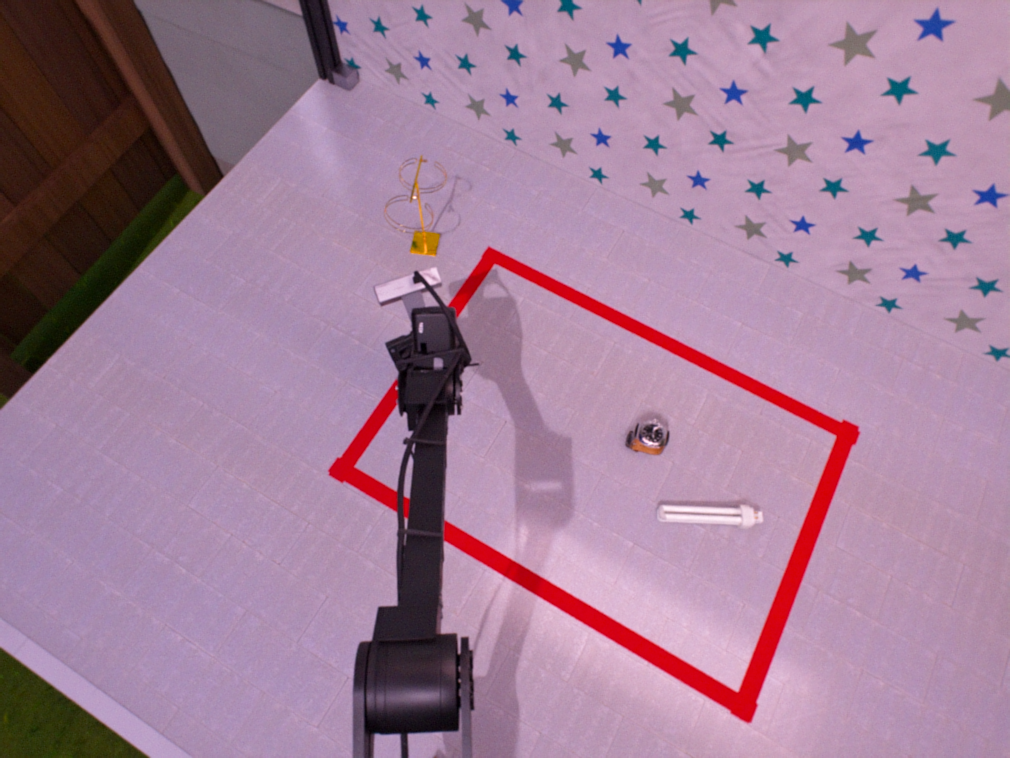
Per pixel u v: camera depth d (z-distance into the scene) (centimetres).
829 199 112.7
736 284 129.9
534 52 119.6
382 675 49.0
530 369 121.8
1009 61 83.5
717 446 116.2
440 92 140.2
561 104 126.0
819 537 110.0
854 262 120.6
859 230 114.6
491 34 121.2
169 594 104.9
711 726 98.4
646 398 119.8
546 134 134.2
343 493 111.9
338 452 114.8
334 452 114.8
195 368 120.9
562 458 114.9
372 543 108.6
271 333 124.1
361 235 133.4
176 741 96.6
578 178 139.7
